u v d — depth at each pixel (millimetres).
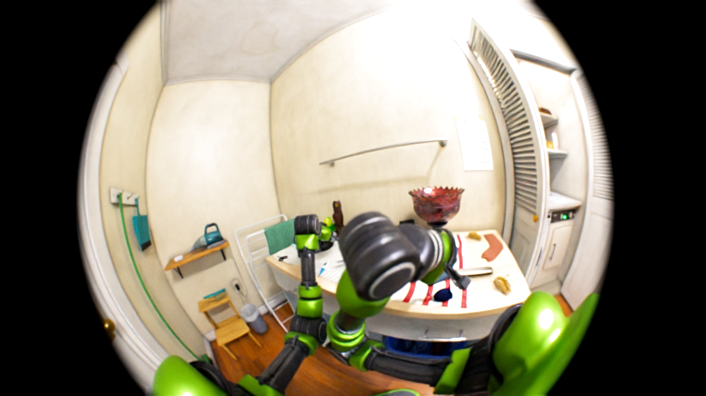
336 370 585
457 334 227
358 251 132
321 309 390
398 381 391
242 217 1199
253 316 871
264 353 655
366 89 770
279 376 124
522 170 270
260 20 288
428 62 484
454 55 347
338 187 1058
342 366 623
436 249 159
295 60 1033
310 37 746
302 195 1296
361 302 144
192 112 574
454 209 447
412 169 751
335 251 775
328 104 953
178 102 358
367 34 592
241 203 1197
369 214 162
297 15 393
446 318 242
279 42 684
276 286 1427
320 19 510
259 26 354
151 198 293
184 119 512
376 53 636
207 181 878
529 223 222
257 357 580
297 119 1160
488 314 157
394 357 178
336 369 595
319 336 311
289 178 1362
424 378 93
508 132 320
